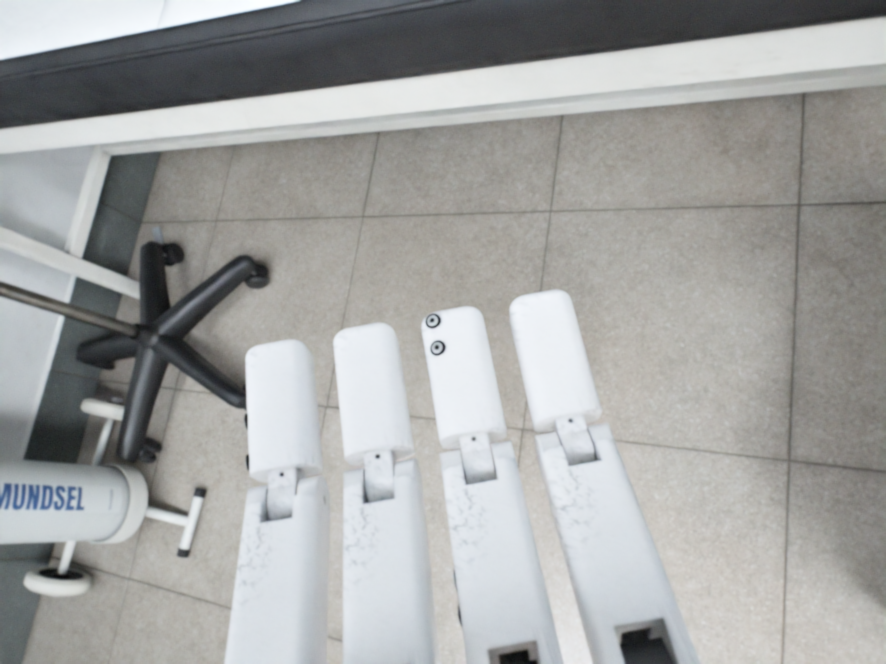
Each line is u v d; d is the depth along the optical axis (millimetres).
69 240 1267
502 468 123
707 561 910
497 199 1193
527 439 1055
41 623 1359
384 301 1233
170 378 1395
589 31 369
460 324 138
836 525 863
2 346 1285
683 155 1076
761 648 860
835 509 868
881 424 872
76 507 1132
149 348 1264
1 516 1017
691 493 940
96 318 1156
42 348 1359
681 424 970
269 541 119
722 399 957
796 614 855
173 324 1268
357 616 106
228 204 1463
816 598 851
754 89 818
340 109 534
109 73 497
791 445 907
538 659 105
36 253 1193
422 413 1141
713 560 908
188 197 1520
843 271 938
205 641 1194
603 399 1024
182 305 1270
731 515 913
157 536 1300
